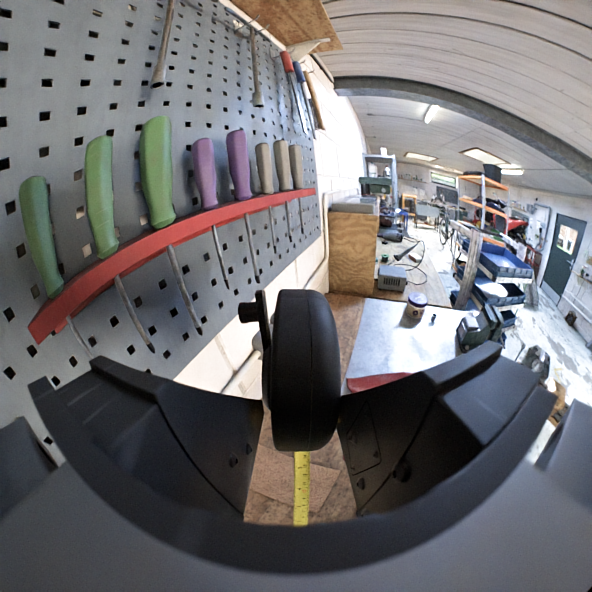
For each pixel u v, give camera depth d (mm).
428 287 843
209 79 132
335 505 168
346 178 1176
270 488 221
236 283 307
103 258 87
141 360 155
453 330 532
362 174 2105
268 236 375
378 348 555
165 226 135
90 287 67
